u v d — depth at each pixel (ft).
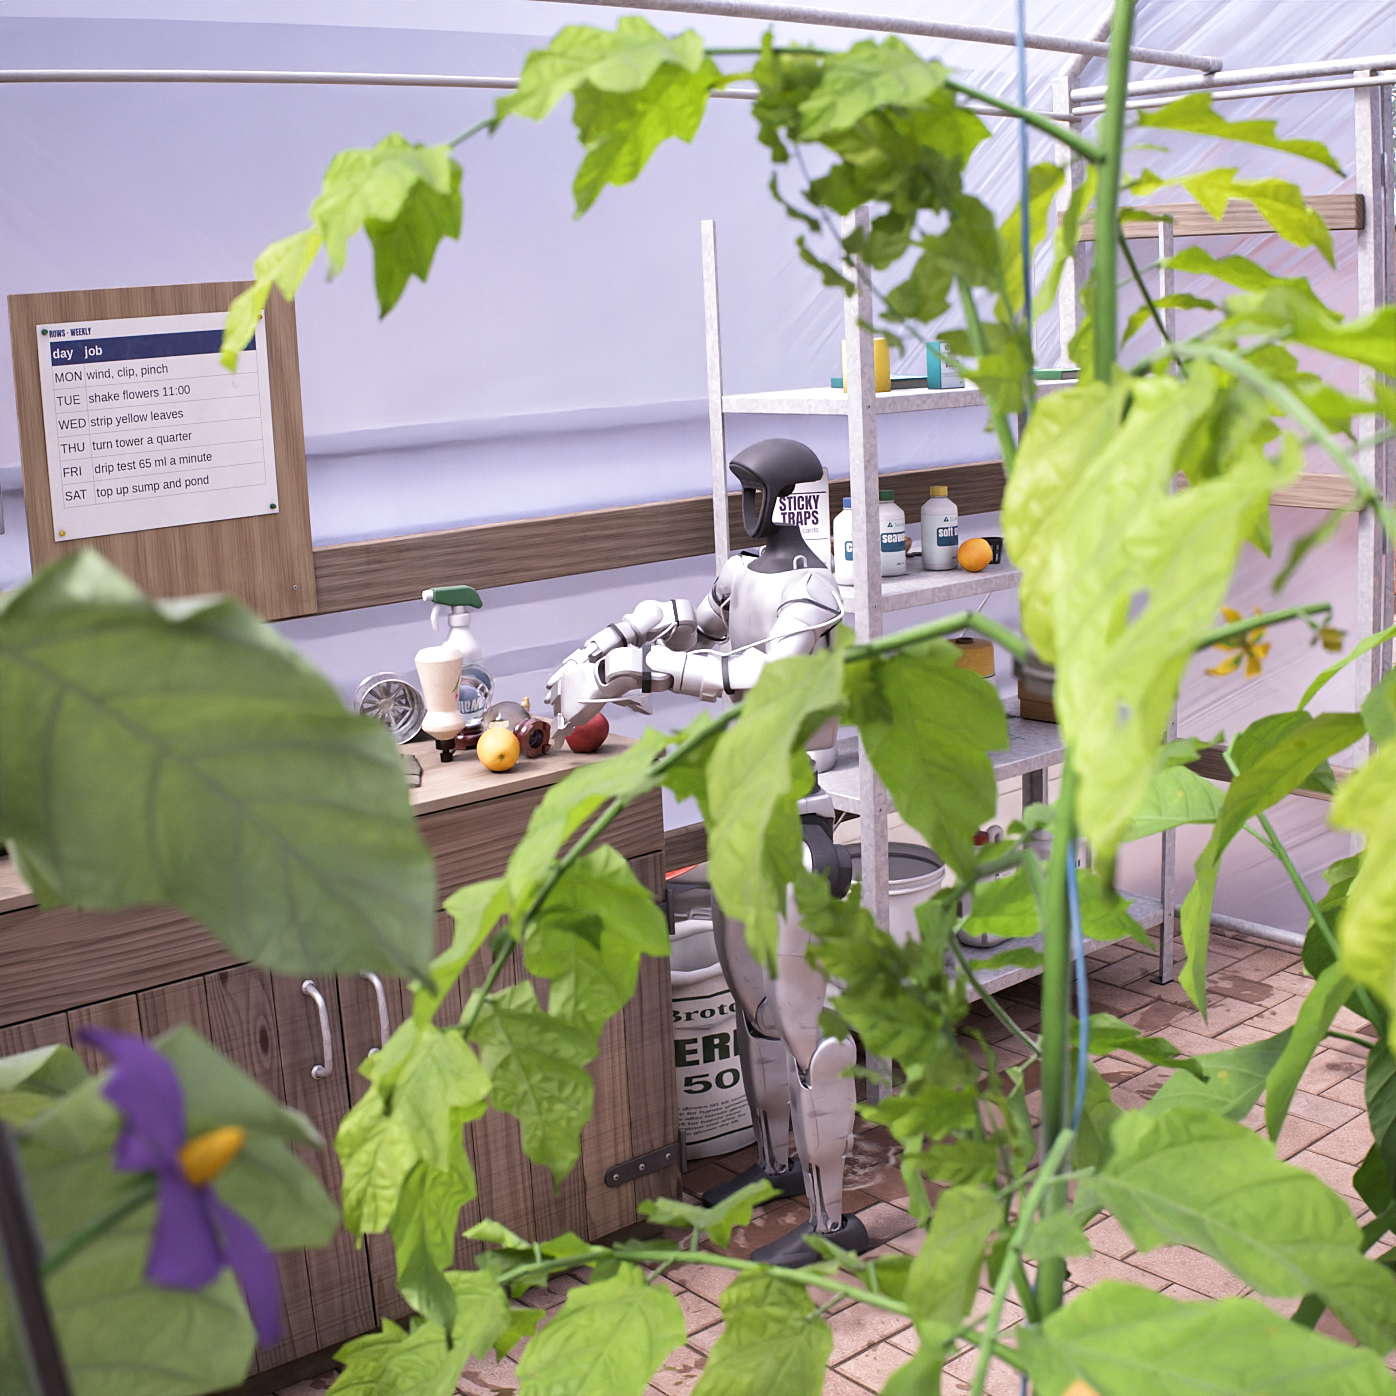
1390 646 12.954
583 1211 9.531
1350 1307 1.211
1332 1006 1.911
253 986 8.125
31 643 0.763
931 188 1.304
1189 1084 2.383
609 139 1.391
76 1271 0.977
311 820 0.854
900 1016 1.436
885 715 1.535
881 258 1.372
